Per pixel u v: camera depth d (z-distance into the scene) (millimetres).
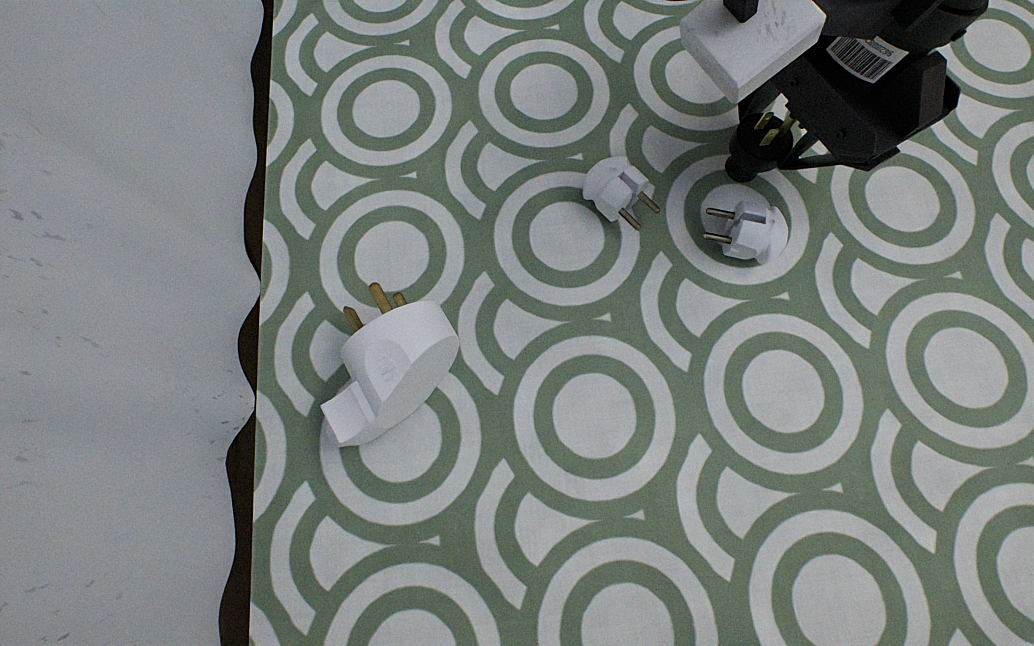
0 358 161
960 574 277
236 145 336
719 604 274
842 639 268
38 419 180
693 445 299
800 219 342
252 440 436
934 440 298
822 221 342
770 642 268
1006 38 386
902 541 282
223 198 325
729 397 307
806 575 278
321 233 344
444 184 354
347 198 351
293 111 374
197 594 255
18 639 162
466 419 306
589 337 320
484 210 347
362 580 280
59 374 181
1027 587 274
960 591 274
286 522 289
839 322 320
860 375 310
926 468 293
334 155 362
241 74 363
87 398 195
